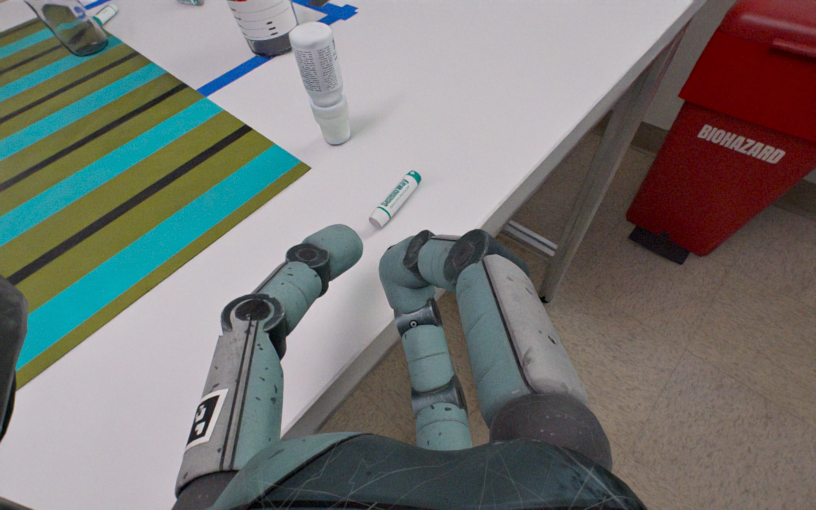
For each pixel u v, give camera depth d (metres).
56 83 0.352
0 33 0.437
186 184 0.250
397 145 0.251
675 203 0.947
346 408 0.897
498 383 0.067
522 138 0.242
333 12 0.376
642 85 0.458
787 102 0.645
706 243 0.966
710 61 0.682
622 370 0.879
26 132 0.308
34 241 0.235
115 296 0.204
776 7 0.594
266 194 0.236
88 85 0.343
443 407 0.131
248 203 0.234
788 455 0.754
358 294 0.190
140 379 0.176
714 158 0.805
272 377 0.096
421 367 0.141
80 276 0.215
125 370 0.180
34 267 0.222
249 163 0.255
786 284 0.953
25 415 0.172
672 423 0.807
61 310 0.203
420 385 0.140
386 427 0.864
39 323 0.199
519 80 0.278
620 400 0.843
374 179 0.235
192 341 0.185
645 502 0.736
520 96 0.267
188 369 0.177
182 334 0.188
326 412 0.180
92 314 0.199
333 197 0.230
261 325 0.107
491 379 0.068
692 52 0.990
